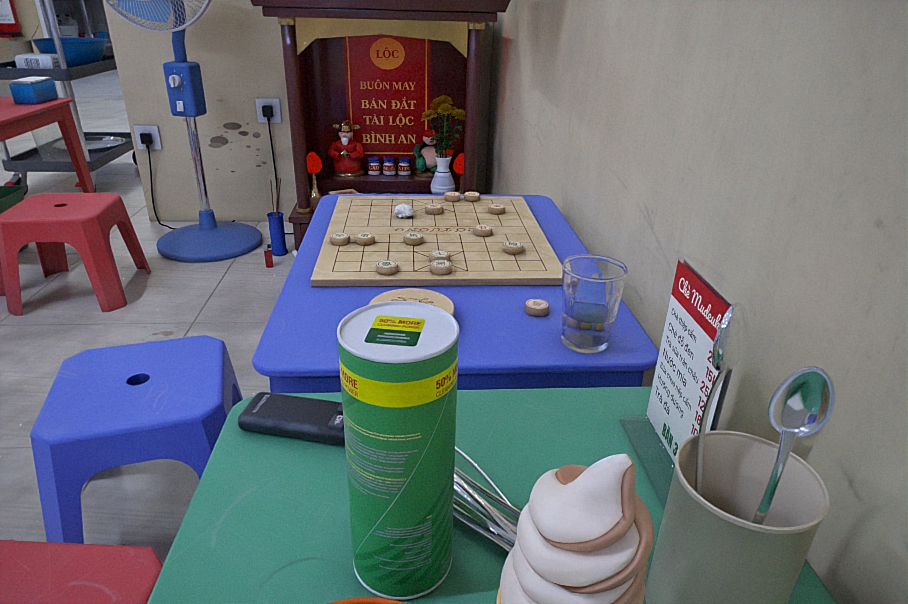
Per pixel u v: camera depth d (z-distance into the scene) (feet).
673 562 1.134
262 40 6.866
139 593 2.004
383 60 6.985
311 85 7.056
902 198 1.214
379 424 1.059
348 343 1.051
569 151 3.728
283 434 1.699
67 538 2.852
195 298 5.831
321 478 1.575
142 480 3.656
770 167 1.657
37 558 2.117
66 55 8.648
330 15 5.446
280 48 6.916
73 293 5.863
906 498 1.211
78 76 8.042
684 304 1.545
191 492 3.579
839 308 1.395
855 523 1.351
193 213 7.712
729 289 1.875
